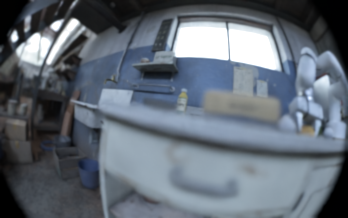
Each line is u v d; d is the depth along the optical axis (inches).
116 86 39.29
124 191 12.51
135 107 7.31
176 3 33.96
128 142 8.35
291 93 18.25
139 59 37.11
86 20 41.63
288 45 18.14
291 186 3.28
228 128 5.20
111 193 9.99
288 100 18.63
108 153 9.08
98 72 46.50
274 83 20.82
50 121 51.48
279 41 20.54
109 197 9.57
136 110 7.24
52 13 15.19
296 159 3.67
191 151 6.63
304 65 5.69
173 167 6.87
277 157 4.47
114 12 39.76
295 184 3.12
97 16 40.75
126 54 40.38
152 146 7.58
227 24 30.61
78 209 14.58
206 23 37.04
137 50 38.40
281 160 4.28
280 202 3.31
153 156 7.46
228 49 29.88
